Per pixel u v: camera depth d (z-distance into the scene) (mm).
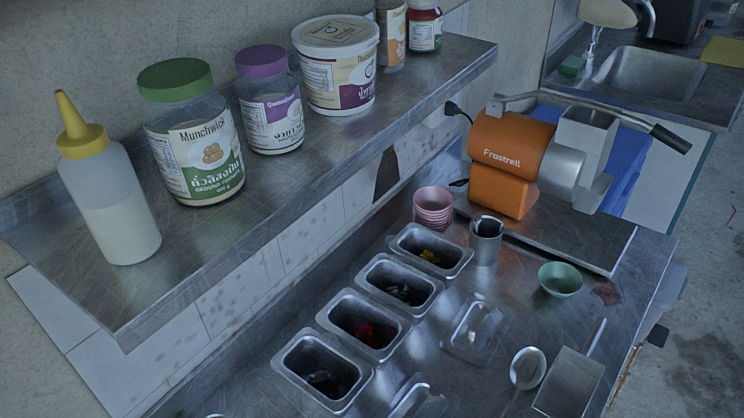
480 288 1195
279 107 640
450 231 1345
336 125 739
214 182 590
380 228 1330
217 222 588
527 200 1283
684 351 2042
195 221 591
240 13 750
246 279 985
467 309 1145
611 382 1002
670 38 2141
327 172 654
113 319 488
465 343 1074
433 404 974
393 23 796
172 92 519
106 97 636
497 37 1511
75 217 605
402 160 1314
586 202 1180
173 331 878
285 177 649
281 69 625
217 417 898
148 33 649
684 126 1746
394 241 1183
